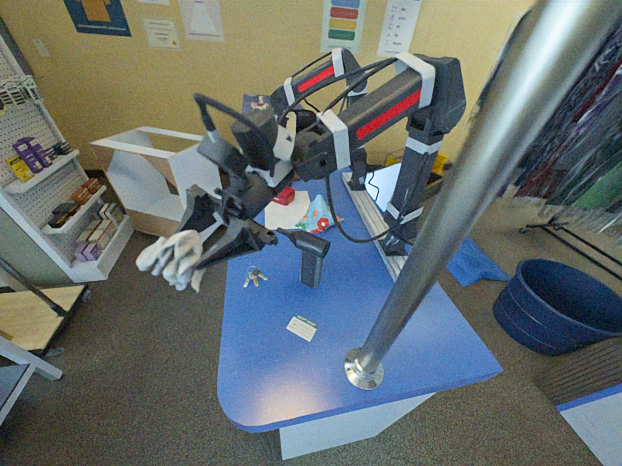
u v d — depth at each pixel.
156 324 1.436
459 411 1.194
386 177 2.098
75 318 1.431
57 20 1.894
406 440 1.091
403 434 1.108
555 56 0.123
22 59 1.972
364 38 2.358
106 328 1.397
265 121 0.289
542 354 1.455
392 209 0.569
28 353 1.031
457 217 0.193
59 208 1.476
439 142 0.444
